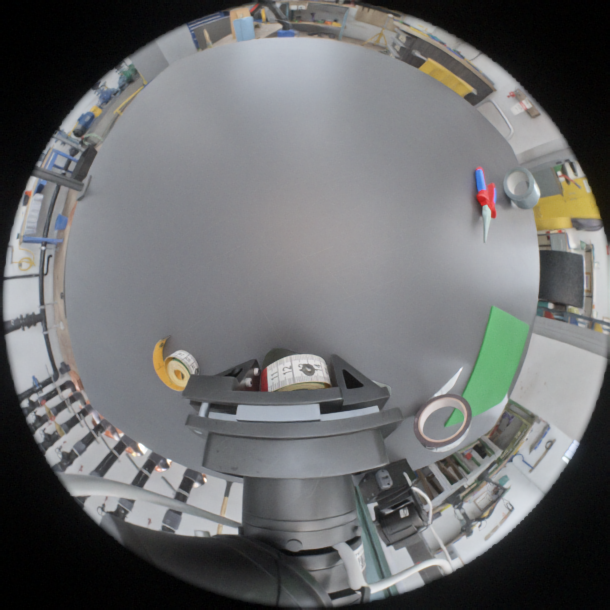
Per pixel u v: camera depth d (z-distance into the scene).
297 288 0.189
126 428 0.198
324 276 0.189
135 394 0.190
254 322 0.190
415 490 0.153
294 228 0.180
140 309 0.175
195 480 0.729
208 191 0.165
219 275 0.180
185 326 0.184
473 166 0.180
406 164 0.176
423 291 0.201
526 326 0.248
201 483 0.822
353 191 0.178
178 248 0.171
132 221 0.156
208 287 0.181
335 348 0.201
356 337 0.201
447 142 0.171
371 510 0.773
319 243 0.184
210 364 0.192
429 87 0.137
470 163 0.179
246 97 0.139
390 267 0.193
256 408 0.072
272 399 0.074
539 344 0.249
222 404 0.073
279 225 0.178
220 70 0.106
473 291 0.210
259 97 0.142
